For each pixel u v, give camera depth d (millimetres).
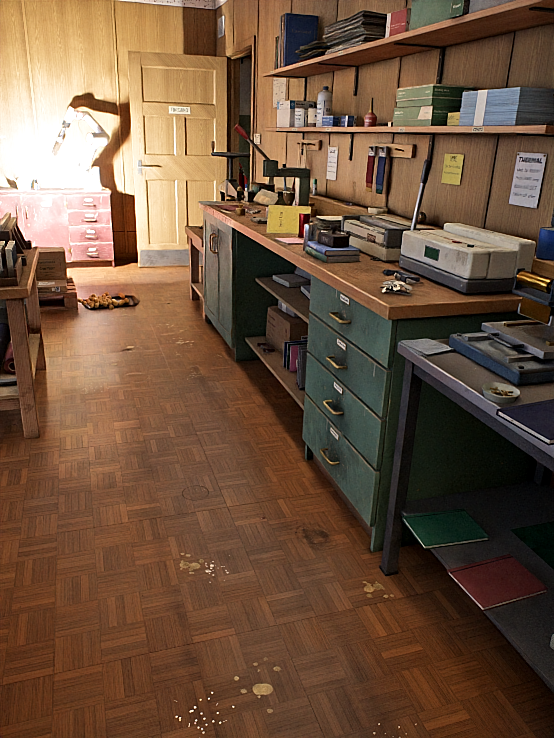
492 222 2323
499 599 1515
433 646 1711
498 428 1374
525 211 2147
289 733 1447
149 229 6226
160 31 6025
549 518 1875
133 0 5849
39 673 1585
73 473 2511
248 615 1799
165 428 2918
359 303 1978
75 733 1430
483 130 1978
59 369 3591
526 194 2127
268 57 4679
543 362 1495
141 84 5713
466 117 2067
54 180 6218
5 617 1762
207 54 6229
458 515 1851
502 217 2266
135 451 2700
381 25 2701
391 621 1795
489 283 1874
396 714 1504
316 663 1643
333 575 1975
